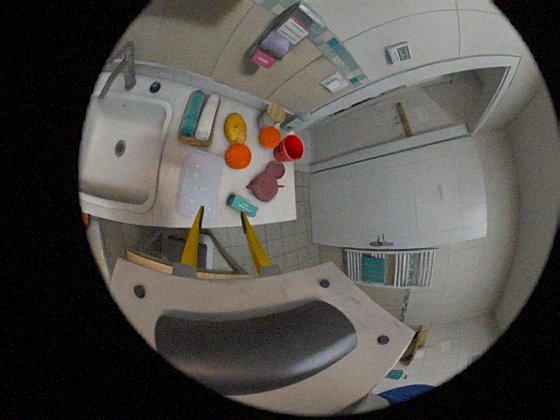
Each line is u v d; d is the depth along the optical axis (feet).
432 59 0.898
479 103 1.570
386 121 4.821
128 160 0.497
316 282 0.217
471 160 2.523
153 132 0.802
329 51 1.028
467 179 2.581
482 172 2.424
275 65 1.130
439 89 3.406
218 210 1.147
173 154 0.832
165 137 0.748
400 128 4.463
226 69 0.992
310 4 0.520
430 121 3.738
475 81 2.255
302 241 5.405
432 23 0.461
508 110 0.928
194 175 0.881
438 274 2.824
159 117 0.764
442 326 1.605
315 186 6.156
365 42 0.900
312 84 1.489
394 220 3.911
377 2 0.450
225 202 1.227
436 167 3.290
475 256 2.078
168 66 0.535
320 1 0.495
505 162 1.729
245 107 1.573
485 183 2.319
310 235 5.834
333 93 1.677
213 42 0.620
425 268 3.017
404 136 4.359
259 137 1.613
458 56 0.692
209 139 1.145
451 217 2.768
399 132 4.483
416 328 2.271
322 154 6.631
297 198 5.704
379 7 0.496
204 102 1.097
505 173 1.726
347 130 5.899
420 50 0.840
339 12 0.601
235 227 3.480
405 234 3.596
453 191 2.853
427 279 2.845
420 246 3.203
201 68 0.832
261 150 1.705
